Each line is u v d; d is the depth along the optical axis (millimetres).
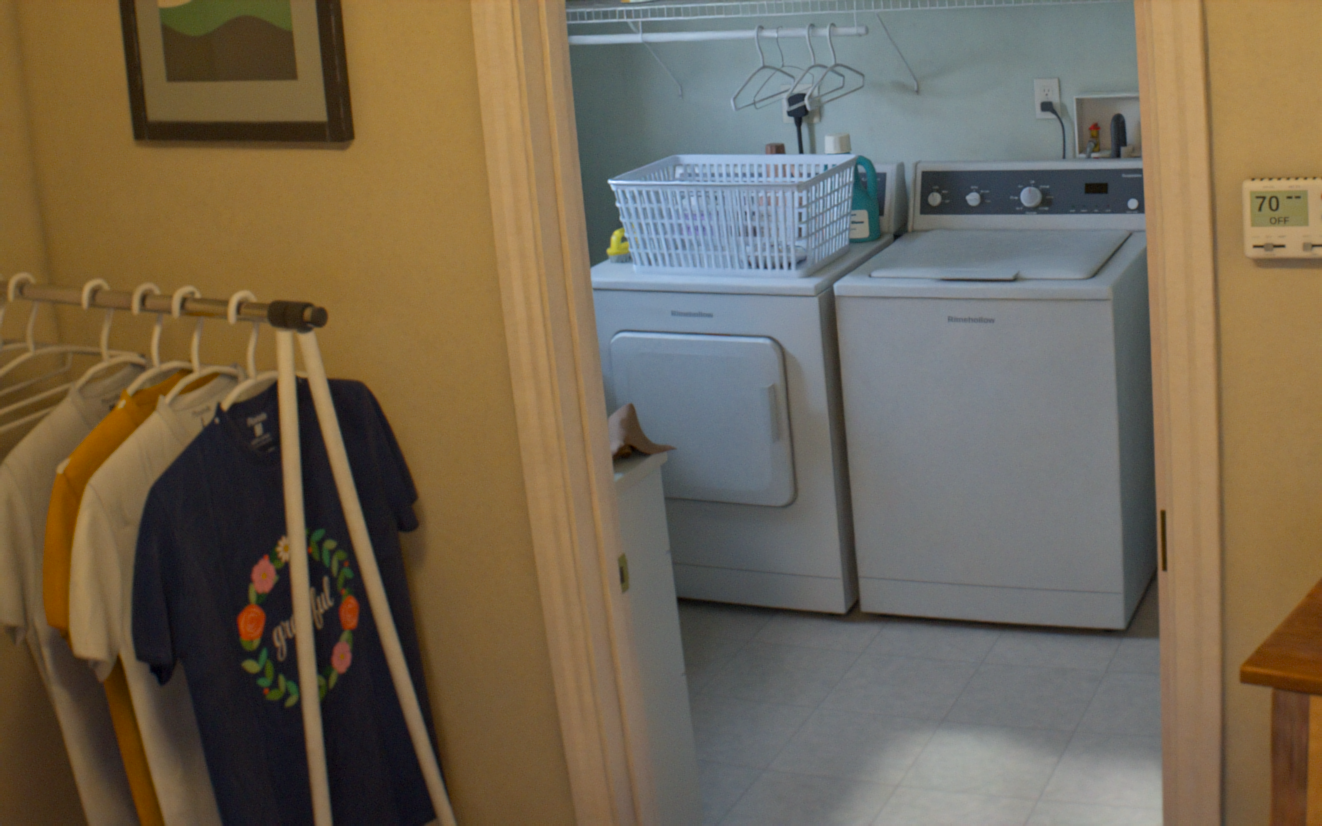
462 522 2397
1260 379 1989
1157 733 3566
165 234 2534
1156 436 2175
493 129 2285
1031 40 4816
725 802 3398
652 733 2991
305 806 2051
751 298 4275
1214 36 1968
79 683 2016
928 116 4939
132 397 2083
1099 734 3589
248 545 2014
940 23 4899
